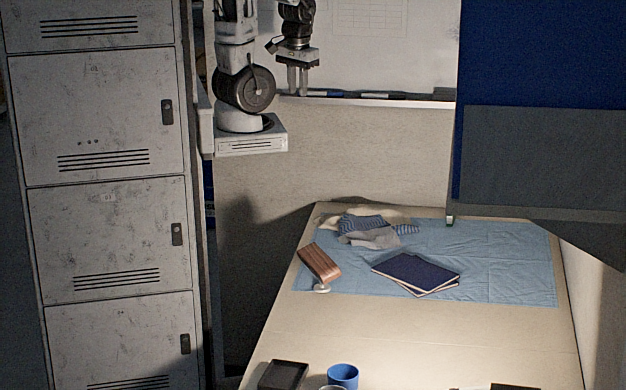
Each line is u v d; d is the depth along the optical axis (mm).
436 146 2818
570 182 1425
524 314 2278
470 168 1441
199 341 2330
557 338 2174
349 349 2139
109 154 2089
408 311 2297
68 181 2092
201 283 2350
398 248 2620
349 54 2734
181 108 2089
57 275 2173
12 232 4501
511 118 1400
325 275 2296
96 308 2227
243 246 3055
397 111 2793
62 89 2010
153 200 2154
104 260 2185
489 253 2587
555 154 1412
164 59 2034
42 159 2059
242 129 2231
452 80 2717
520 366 2068
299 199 2957
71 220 2128
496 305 2320
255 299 3127
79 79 2010
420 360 2094
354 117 2821
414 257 2521
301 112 2841
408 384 2008
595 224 1579
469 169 1442
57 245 2144
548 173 1425
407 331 2210
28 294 3925
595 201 1431
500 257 2563
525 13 1356
